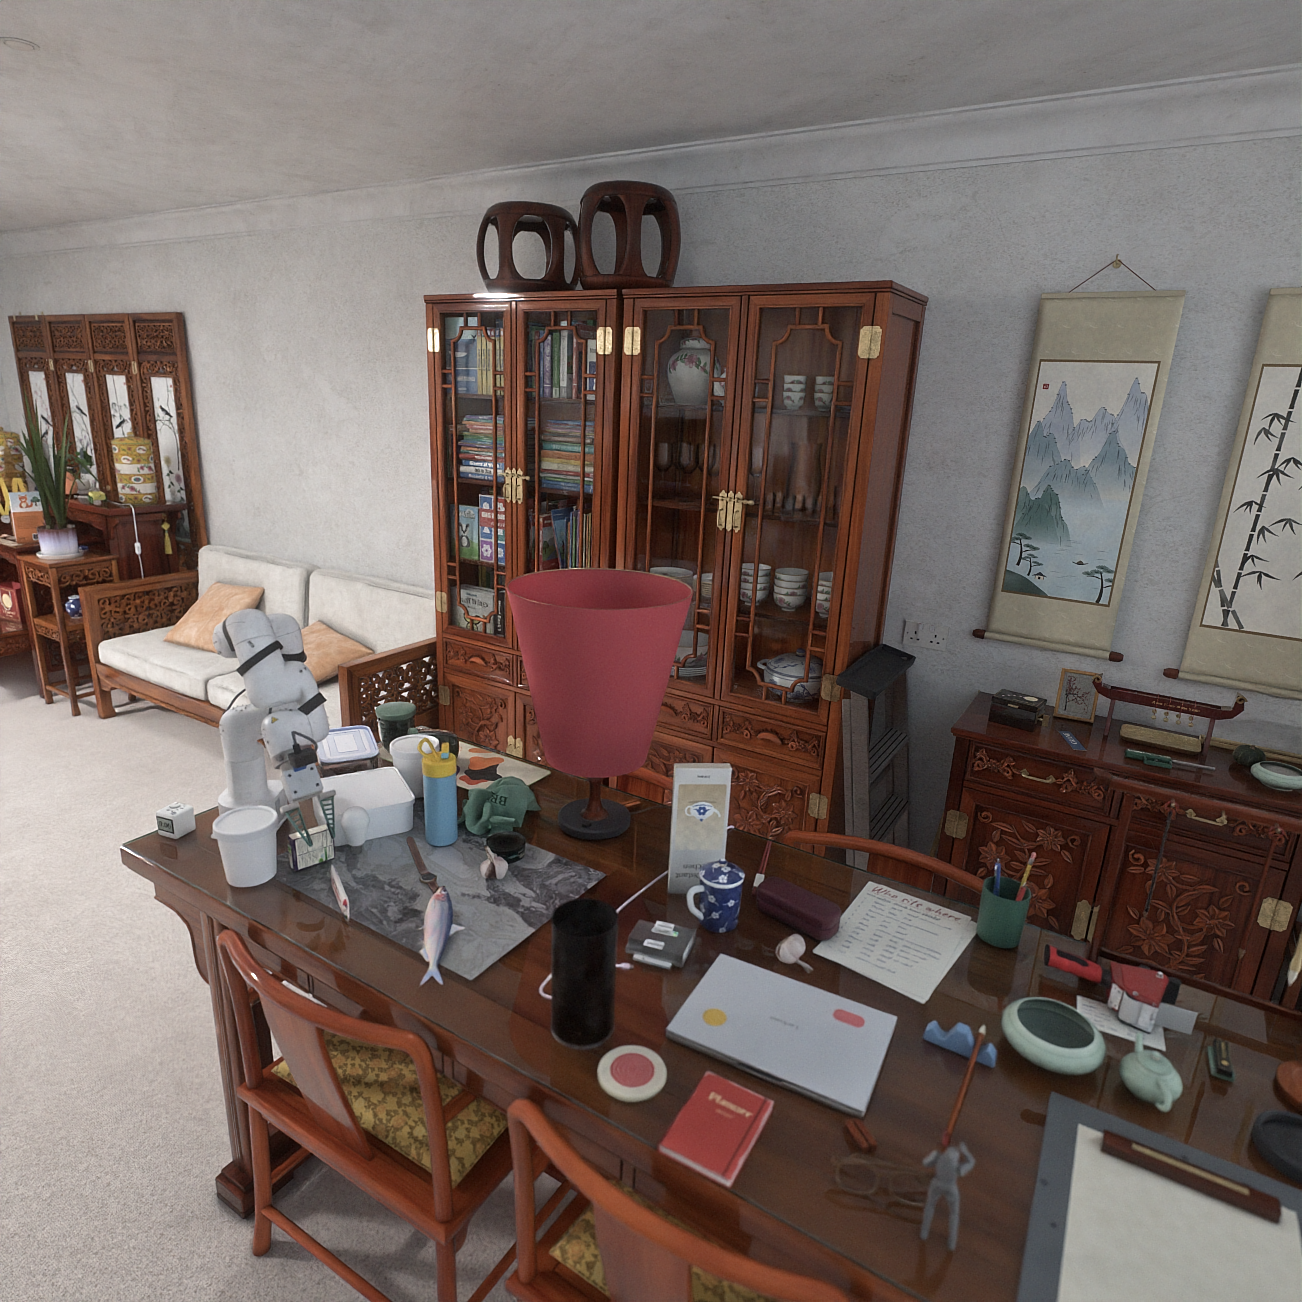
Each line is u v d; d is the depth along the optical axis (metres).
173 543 4.980
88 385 5.253
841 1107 1.190
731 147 2.741
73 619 4.556
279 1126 1.634
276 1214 1.757
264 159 3.240
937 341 2.633
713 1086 1.212
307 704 1.672
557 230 2.938
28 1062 2.269
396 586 3.982
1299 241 2.129
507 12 1.883
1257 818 1.328
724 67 2.143
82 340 5.170
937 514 2.750
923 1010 1.412
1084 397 2.436
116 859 3.231
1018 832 2.448
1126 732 2.468
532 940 1.548
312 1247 1.695
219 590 4.483
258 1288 1.731
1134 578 2.492
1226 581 2.354
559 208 2.966
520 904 1.643
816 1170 1.110
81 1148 2.025
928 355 2.656
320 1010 1.358
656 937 1.524
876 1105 1.217
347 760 2.013
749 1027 1.321
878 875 1.803
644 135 2.734
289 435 4.402
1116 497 2.450
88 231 4.851
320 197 3.764
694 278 3.014
